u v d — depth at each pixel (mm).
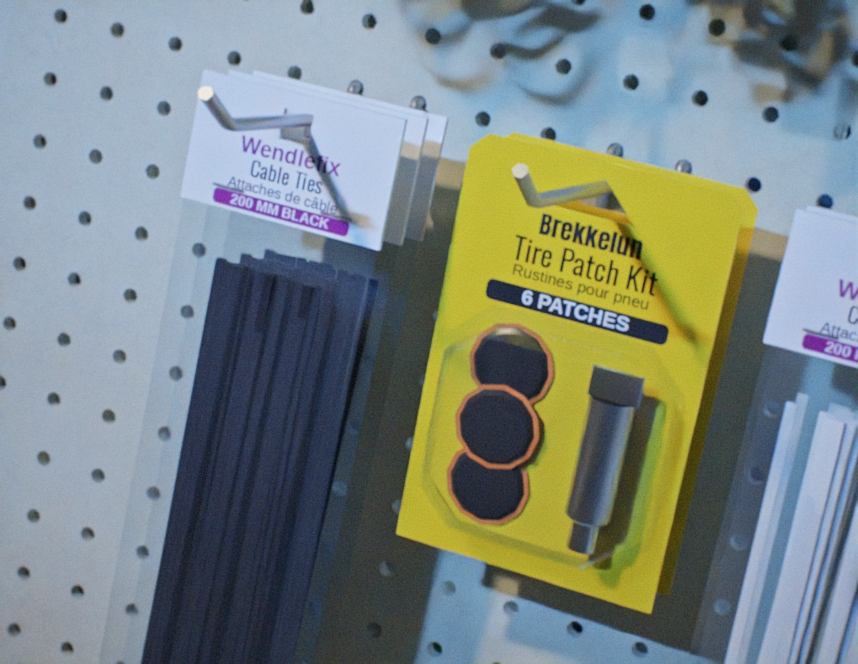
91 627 844
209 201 712
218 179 709
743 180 724
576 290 695
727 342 706
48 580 848
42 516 845
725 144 725
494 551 726
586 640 769
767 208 723
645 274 685
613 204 742
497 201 699
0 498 851
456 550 731
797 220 661
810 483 669
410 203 709
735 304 702
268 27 780
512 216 698
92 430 831
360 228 693
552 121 746
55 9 811
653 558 704
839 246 658
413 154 705
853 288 658
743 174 724
